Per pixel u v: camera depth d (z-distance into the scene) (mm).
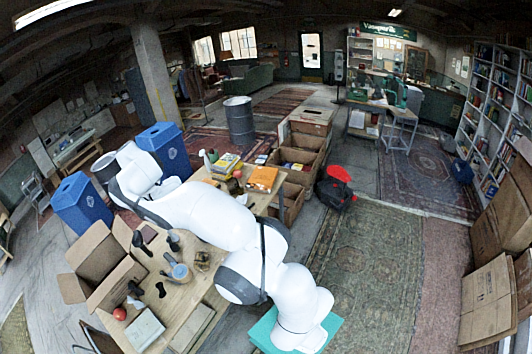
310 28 5177
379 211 1855
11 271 1295
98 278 796
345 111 4077
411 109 3130
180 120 3978
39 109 3270
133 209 385
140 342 553
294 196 2125
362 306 1174
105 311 629
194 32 7199
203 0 3175
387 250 1493
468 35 1562
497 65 792
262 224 400
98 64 4892
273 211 1840
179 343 887
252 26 6117
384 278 1300
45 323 901
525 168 442
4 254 1362
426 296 1036
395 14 2912
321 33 5136
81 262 699
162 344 584
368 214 1855
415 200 1857
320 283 1407
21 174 3214
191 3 2970
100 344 659
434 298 988
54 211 1445
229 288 323
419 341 773
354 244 1625
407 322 940
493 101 1199
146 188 480
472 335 460
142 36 2459
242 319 1261
